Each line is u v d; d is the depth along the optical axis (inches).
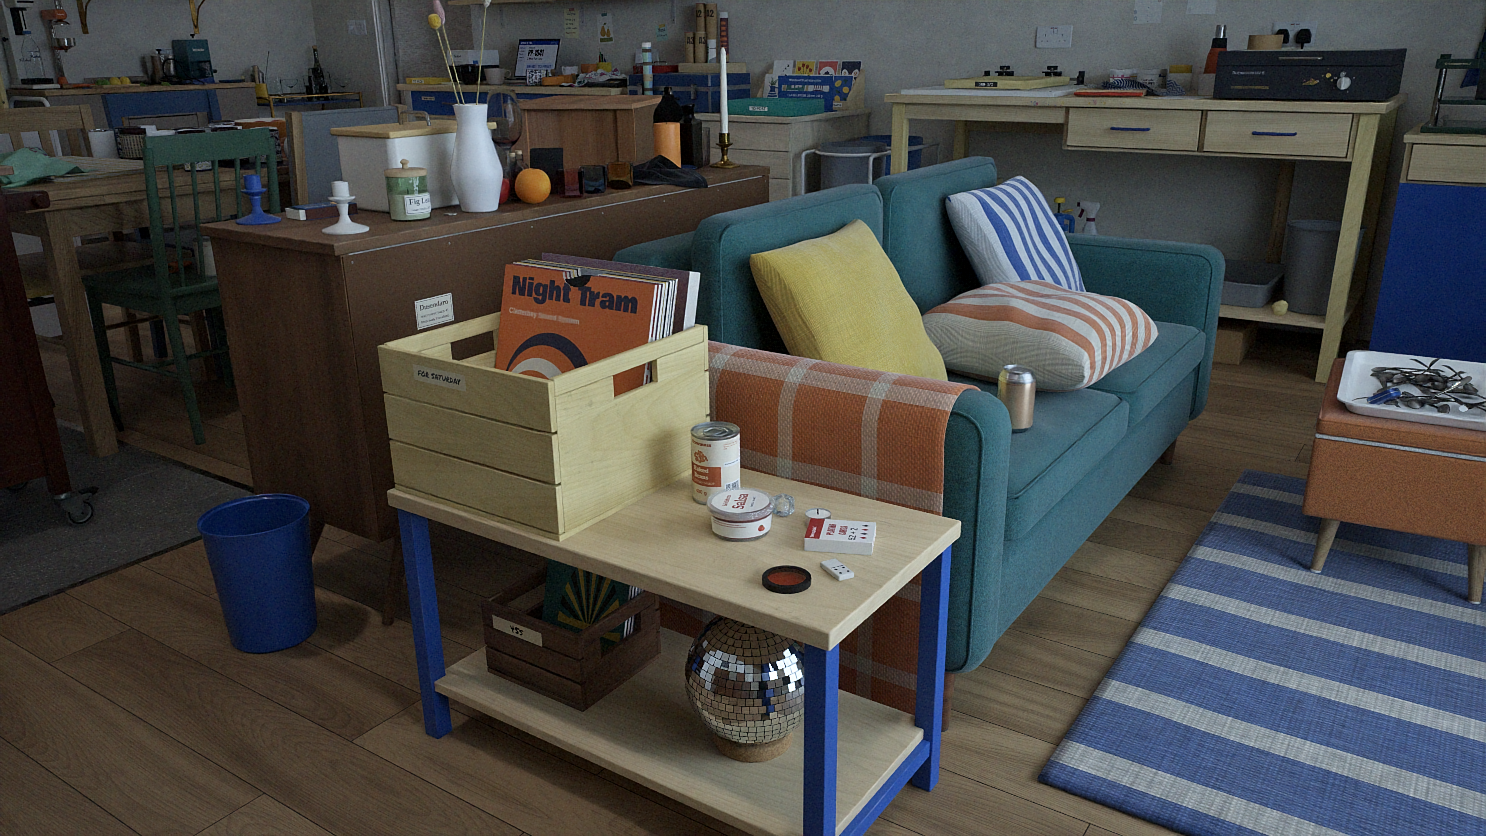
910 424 64.86
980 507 65.01
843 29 198.02
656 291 64.77
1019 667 80.44
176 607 90.52
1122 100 147.71
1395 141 155.58
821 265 77.25
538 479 59.88
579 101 150.85
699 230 77.50
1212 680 78.01
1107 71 174.65
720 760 63.50
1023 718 74.44
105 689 79.13
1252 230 169.27
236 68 264.37
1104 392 88.73
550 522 60.31
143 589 93.59
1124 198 178.68
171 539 102.98
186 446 126.77
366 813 66.06
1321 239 143.07
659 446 66.37
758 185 116.81
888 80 195.91
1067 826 64.25
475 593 92.19
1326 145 136.46
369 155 87.85
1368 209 156.71
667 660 73.78
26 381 99.79
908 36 191.53
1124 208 179.13
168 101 158.09
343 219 79.95
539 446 59.06
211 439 128.91
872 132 200.50
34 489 115.00
